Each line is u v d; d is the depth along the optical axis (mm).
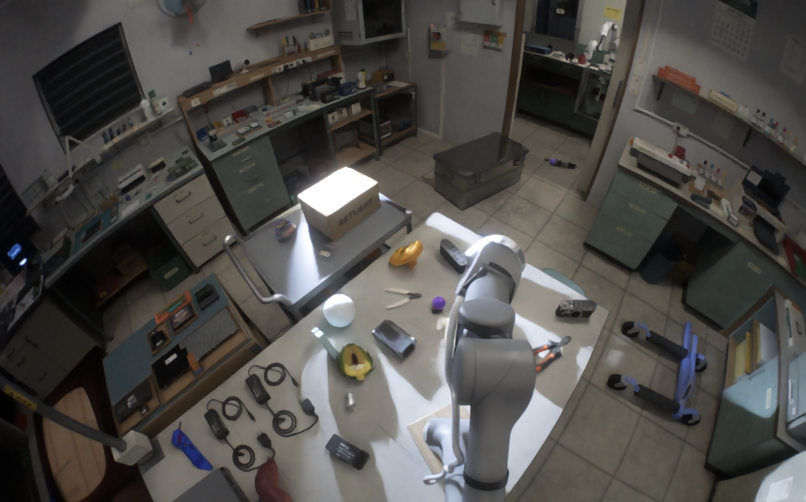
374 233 1124
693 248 1767
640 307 1643
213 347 753
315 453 615
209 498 461
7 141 668
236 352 768
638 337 1492
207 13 1562
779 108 796
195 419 641
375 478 574
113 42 1131
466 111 2856
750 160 1149
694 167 1526
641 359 1386
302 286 955
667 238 1702
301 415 688
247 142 1843
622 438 1087
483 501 190
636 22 1397
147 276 1967
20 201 903
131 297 1801
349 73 2906
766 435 458
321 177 2658
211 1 1526
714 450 767
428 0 2325
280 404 707
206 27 1624
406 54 2876
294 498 523
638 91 1611
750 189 1114
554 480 1012
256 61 2109
